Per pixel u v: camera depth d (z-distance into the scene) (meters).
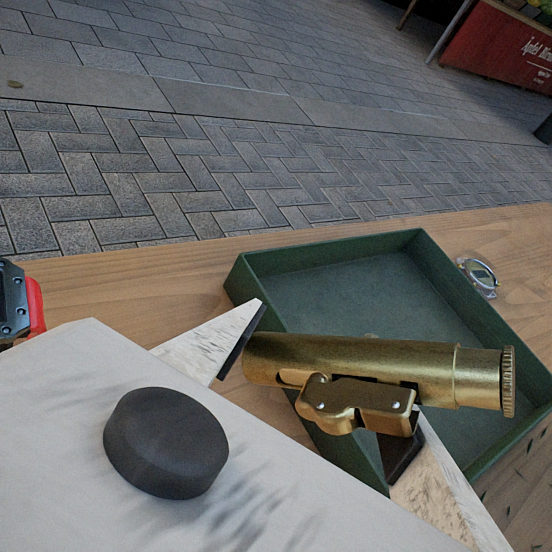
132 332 0.263
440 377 0.102
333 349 0.117
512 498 0.308
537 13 5.059
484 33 4.798
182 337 0.078
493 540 0.074
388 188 2.427
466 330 0.410
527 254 0.593
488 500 0.298
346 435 0.245
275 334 0.130
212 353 0.079
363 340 0.117
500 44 5.109
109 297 0.272
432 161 3.004
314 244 0.339
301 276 0.358
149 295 0.286
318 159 2.292
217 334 0.088
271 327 0.281
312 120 2.574
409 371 0.106
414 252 0.443
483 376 0.099
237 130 2.123
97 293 0.270
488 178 3.264
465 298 0.410
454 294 0.418
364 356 0.112
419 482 0.095
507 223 0.634
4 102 1.546
